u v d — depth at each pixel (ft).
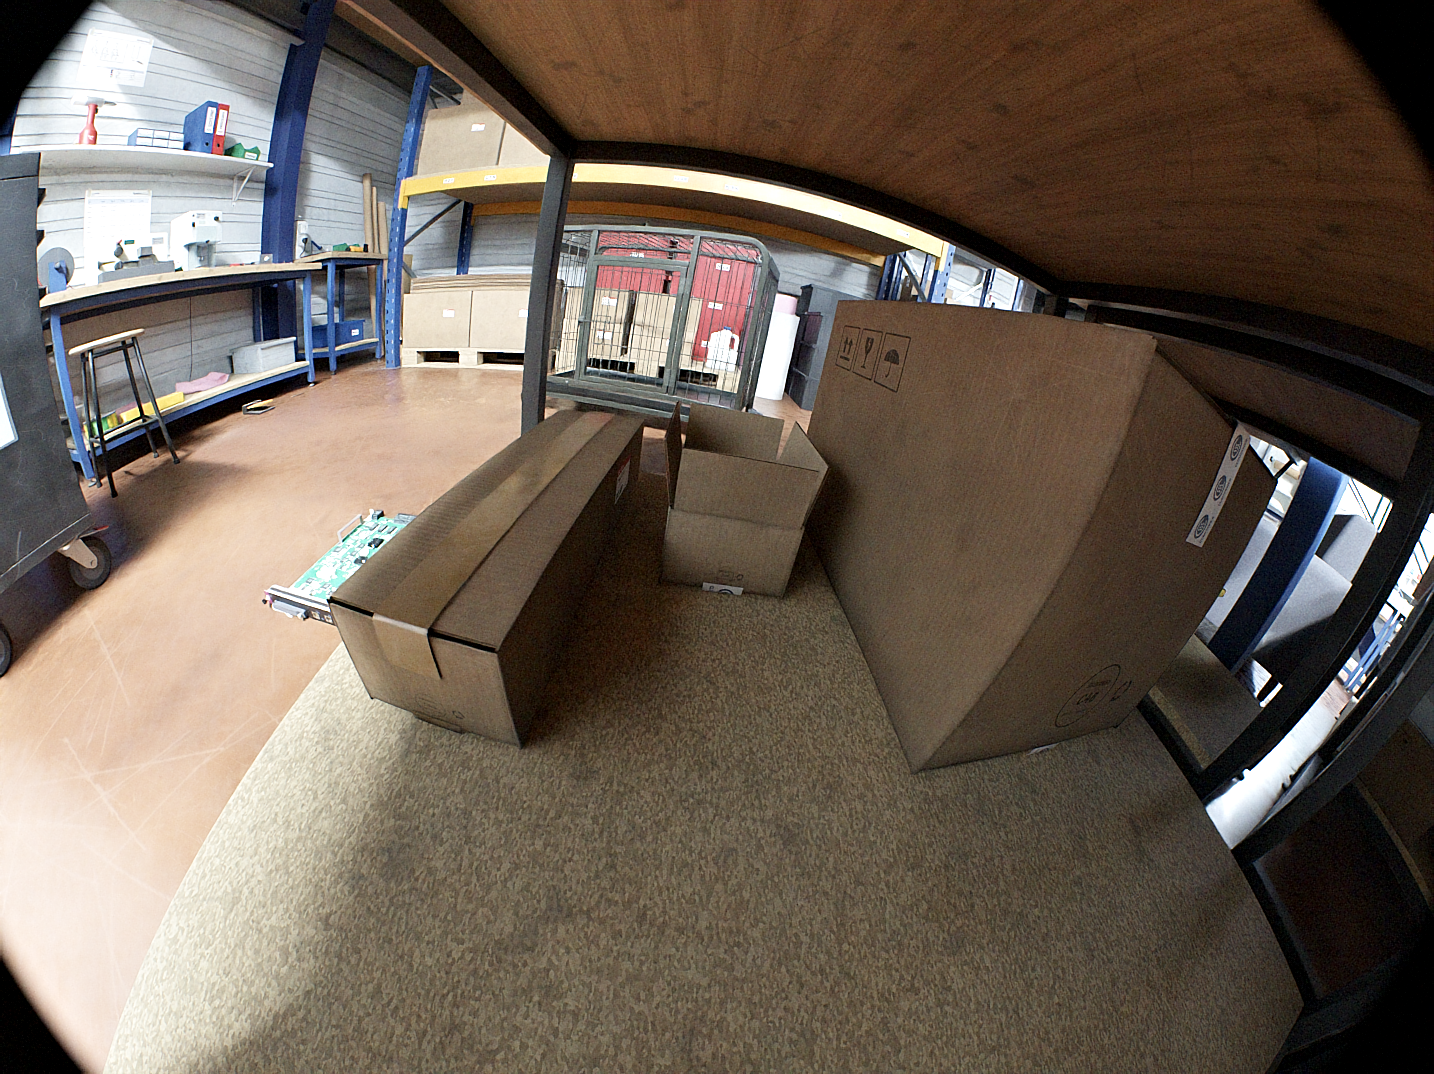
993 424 0.956
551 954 0.563
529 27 0.639
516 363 9.045
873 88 0.862
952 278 9.802
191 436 3.347
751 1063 0.411
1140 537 0.681
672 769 1.047
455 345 7.847
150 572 1.390
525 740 1.024
